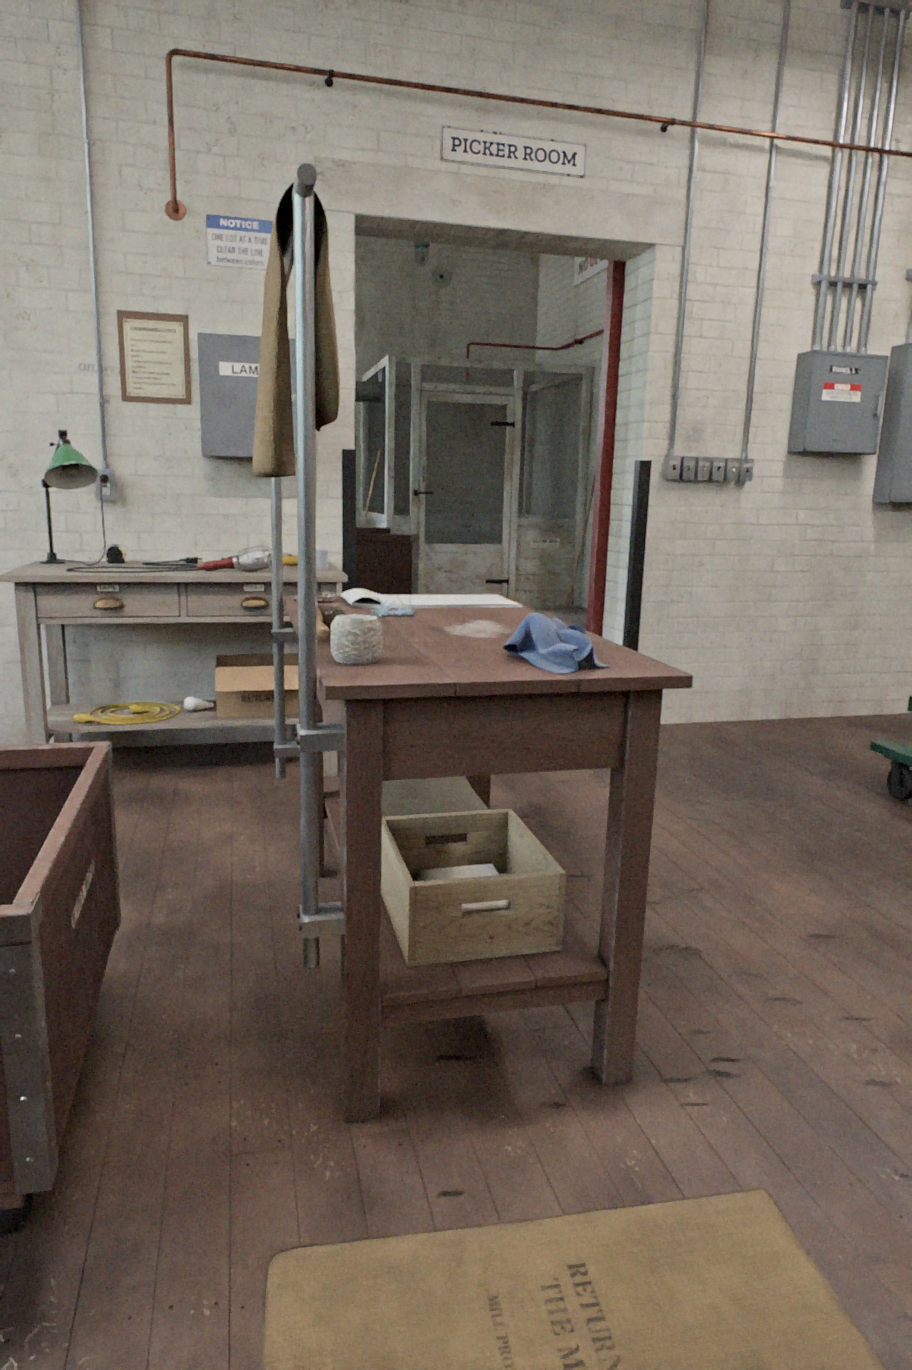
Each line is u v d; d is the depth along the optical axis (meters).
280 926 2.189
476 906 1.673
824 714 4.442
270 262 1.307
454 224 3.509
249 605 3.093
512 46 3.414
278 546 2.255
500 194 3.515
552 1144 1.480
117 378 3.327
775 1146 1.489
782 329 3.939
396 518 7.902
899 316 4.066
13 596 3.403
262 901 2.317
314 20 3.231
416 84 3.282
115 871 1.772
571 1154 1.459
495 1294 1.197
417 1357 1.107
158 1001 1.860
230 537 3.552
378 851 1.418
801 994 1.948
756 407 3.990
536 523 8.232
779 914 2.320
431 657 1.543
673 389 3.875
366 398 8.089
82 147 3.139
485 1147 1.470
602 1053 1.628
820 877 2.553
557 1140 1.490
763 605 4.220
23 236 3.154
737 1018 1.852
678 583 4.085
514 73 3.436
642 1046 1.750
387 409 7.667
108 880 1.694
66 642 3.486
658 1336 1.143
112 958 2.023
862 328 3.994
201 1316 1.159
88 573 2.979
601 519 4.265
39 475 3.334
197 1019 1.800
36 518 3.363
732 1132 1.519
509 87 3.443
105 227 3.210
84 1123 1.501
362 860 1.415
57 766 1.712
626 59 3.527
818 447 3.977
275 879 2.449
